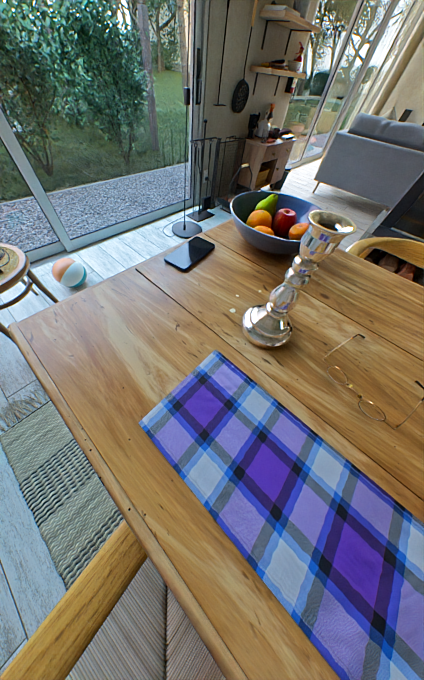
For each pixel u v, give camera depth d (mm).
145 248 1791
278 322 354
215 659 179
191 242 554
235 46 1622
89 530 721
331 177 2746
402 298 505
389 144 2256
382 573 216
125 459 255
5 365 1052
